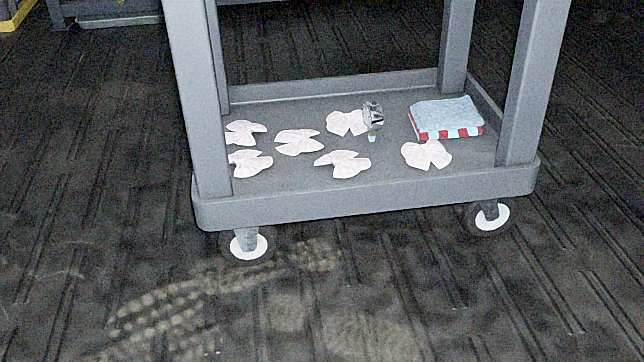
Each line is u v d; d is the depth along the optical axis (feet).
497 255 4.029
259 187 3.751
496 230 4.127
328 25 7.587
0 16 7.595
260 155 4.055
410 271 3.925
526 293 3.739
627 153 5.006
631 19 7.489
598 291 3.737
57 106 5.964
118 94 6.147
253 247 3.842
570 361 3.314
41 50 7.157
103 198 4.675
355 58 6.732
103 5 7.597
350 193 3.504
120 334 3.553
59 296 3.821
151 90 6.203
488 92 5.973
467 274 3.889
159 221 4.422
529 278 3.845
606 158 4.953
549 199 4.519
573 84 6.068
